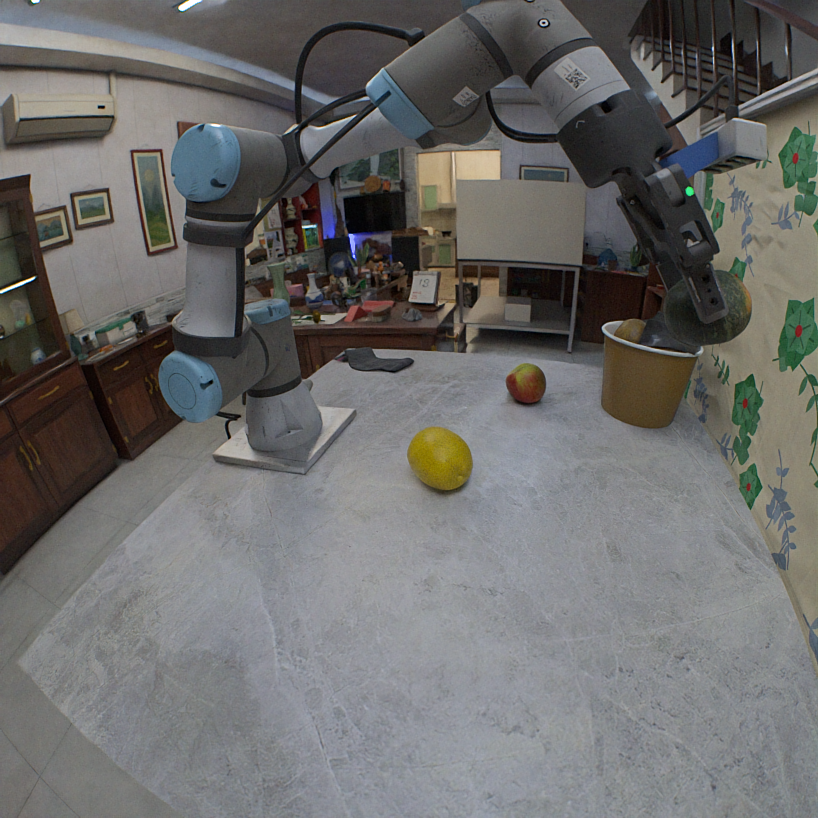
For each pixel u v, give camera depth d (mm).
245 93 2669
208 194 261
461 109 226
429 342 1386
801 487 320
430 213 8716
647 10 2216
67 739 778
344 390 760
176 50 1651
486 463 537
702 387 622
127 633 310
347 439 603
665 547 392
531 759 232
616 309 3502
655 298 2546
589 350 3550
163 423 2454
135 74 1537
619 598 344
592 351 3527
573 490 482
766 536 379
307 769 228
